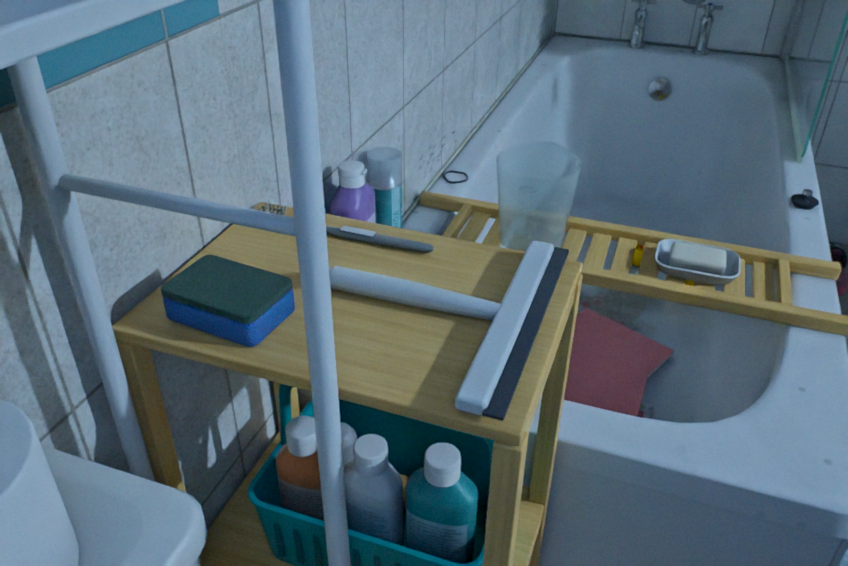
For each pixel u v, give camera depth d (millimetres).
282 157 859
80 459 506
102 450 658
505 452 537
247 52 749
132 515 466
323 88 922
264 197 838
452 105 1453
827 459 843
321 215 453
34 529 382
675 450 852
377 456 710
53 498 404
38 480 386
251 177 804
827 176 2241
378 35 1049
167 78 642
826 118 2158
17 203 519
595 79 2204
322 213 453
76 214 532
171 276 691
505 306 626
